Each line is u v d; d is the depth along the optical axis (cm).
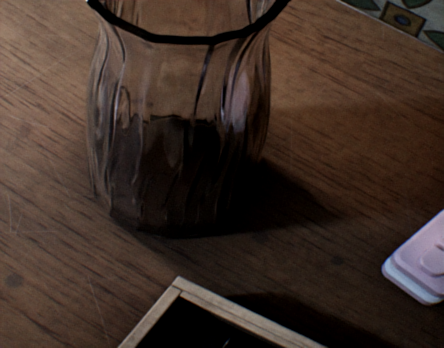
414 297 43.9
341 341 42.6
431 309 43.8
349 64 52.2
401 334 42.9
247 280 44.2
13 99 49.6
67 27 52.6
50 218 45.6
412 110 50.6
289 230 46.0
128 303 43.2
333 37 53.2
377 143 49.2
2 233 44.9
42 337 41.9
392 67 52.2
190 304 40.5
